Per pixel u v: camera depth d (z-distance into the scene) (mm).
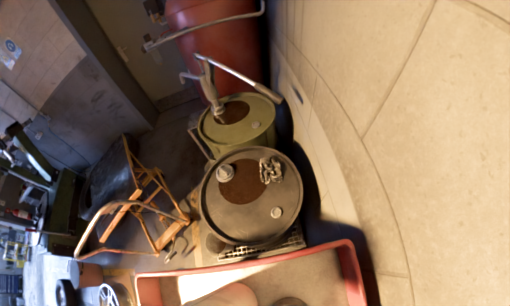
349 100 253
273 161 566
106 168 696
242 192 548
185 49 611
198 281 332
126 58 801
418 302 160
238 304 223
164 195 1306
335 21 176
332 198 478
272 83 1127
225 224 513
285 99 806
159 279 328
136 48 776
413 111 131
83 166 1425
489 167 62
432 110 106
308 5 215
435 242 137
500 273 50
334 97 303
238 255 1022
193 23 450
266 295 325
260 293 327
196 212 1252
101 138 1264
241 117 666
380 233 258
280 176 556
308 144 602
